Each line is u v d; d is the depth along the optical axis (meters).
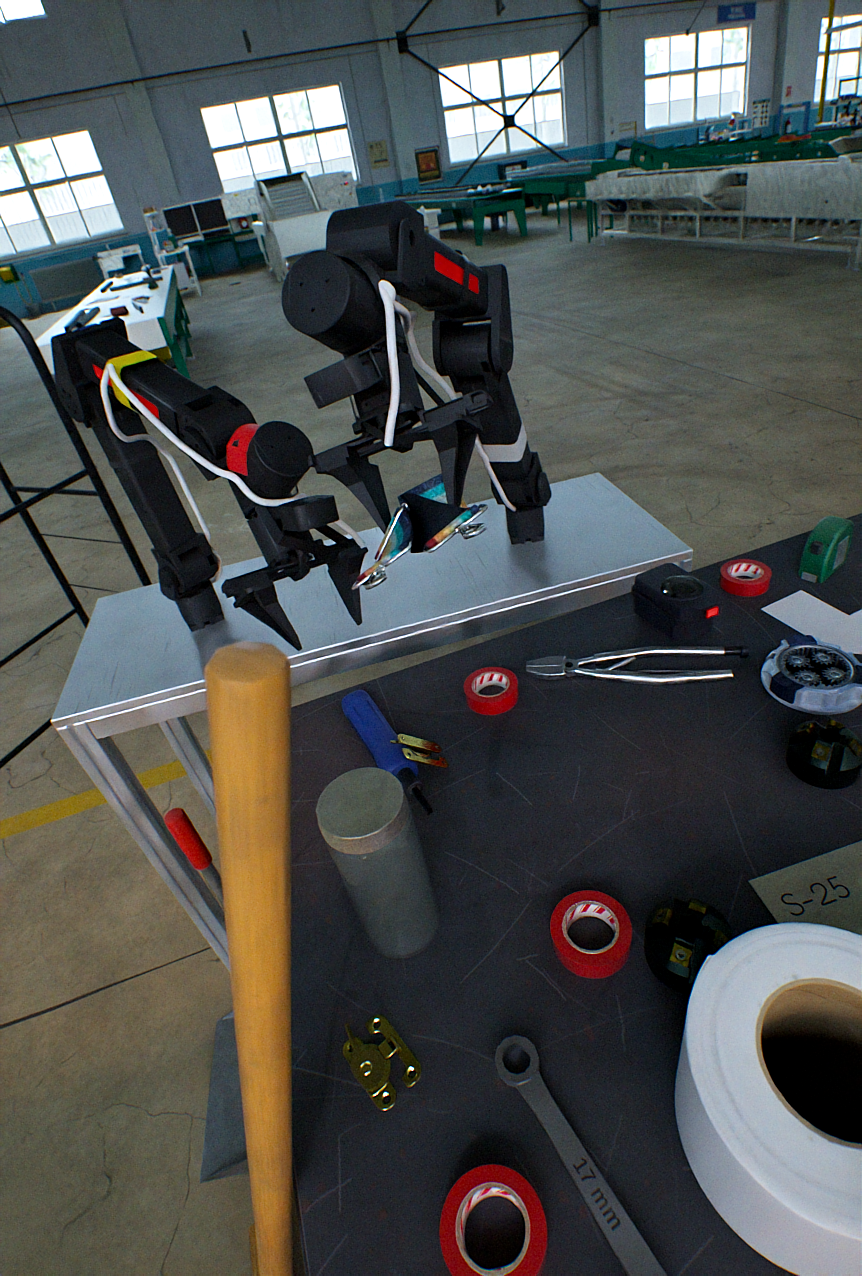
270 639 0.956
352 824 0.440
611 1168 0.393
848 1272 0.312
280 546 0.687
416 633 0.942
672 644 0.781
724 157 10.407
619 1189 0.384
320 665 0.934
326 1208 0.399
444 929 0.538
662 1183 0.382
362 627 0.943
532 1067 0.438
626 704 0.713
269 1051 0.287
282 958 0.259
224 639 0.976
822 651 0.679
